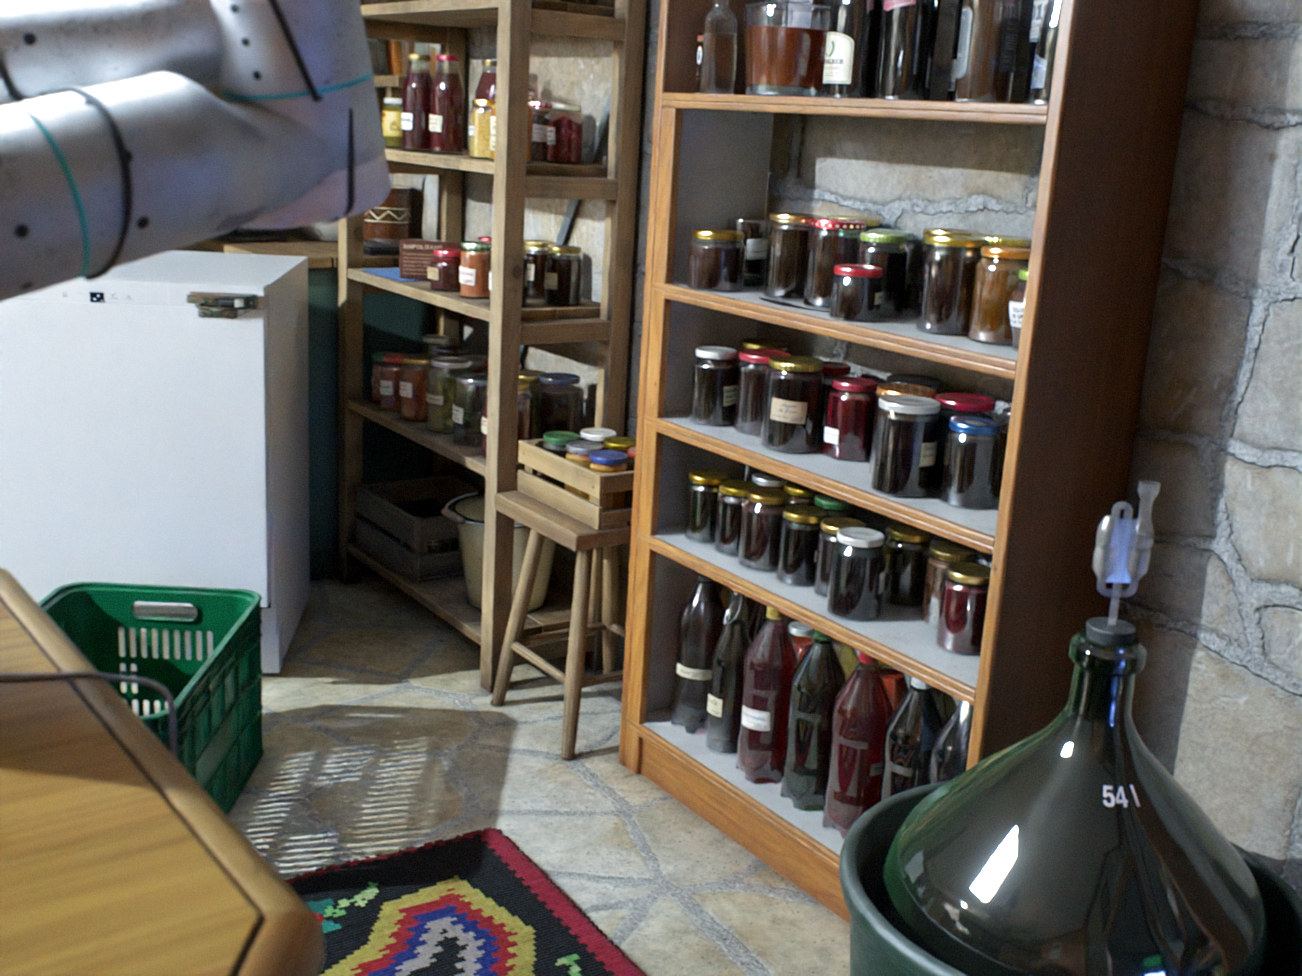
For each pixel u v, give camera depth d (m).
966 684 1.828
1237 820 1.792
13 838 0.744
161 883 0.710
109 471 2.583
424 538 3.105
